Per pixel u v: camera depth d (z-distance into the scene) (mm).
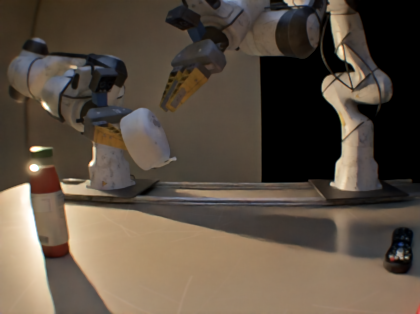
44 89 573
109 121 505
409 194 819
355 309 332
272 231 667
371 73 799
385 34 1445
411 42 1423
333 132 1551
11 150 1609
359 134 888
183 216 794
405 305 305
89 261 500
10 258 445
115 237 631
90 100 532
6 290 330
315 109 1550
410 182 1031
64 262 481
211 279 457
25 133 1767
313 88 1539
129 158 1701
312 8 528
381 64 1472
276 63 1548
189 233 667
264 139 1599
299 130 1572
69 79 575
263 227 696
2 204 811
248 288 425
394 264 404
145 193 1059
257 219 757
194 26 464
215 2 464
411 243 465
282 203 870
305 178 1595
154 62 1624
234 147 1623
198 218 776
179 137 1652
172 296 403
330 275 442
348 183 914
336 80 924
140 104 1659
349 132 909
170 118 1647
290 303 374
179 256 545
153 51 1617
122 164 1037
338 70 1510
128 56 1637
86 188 1009
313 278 439
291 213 795
